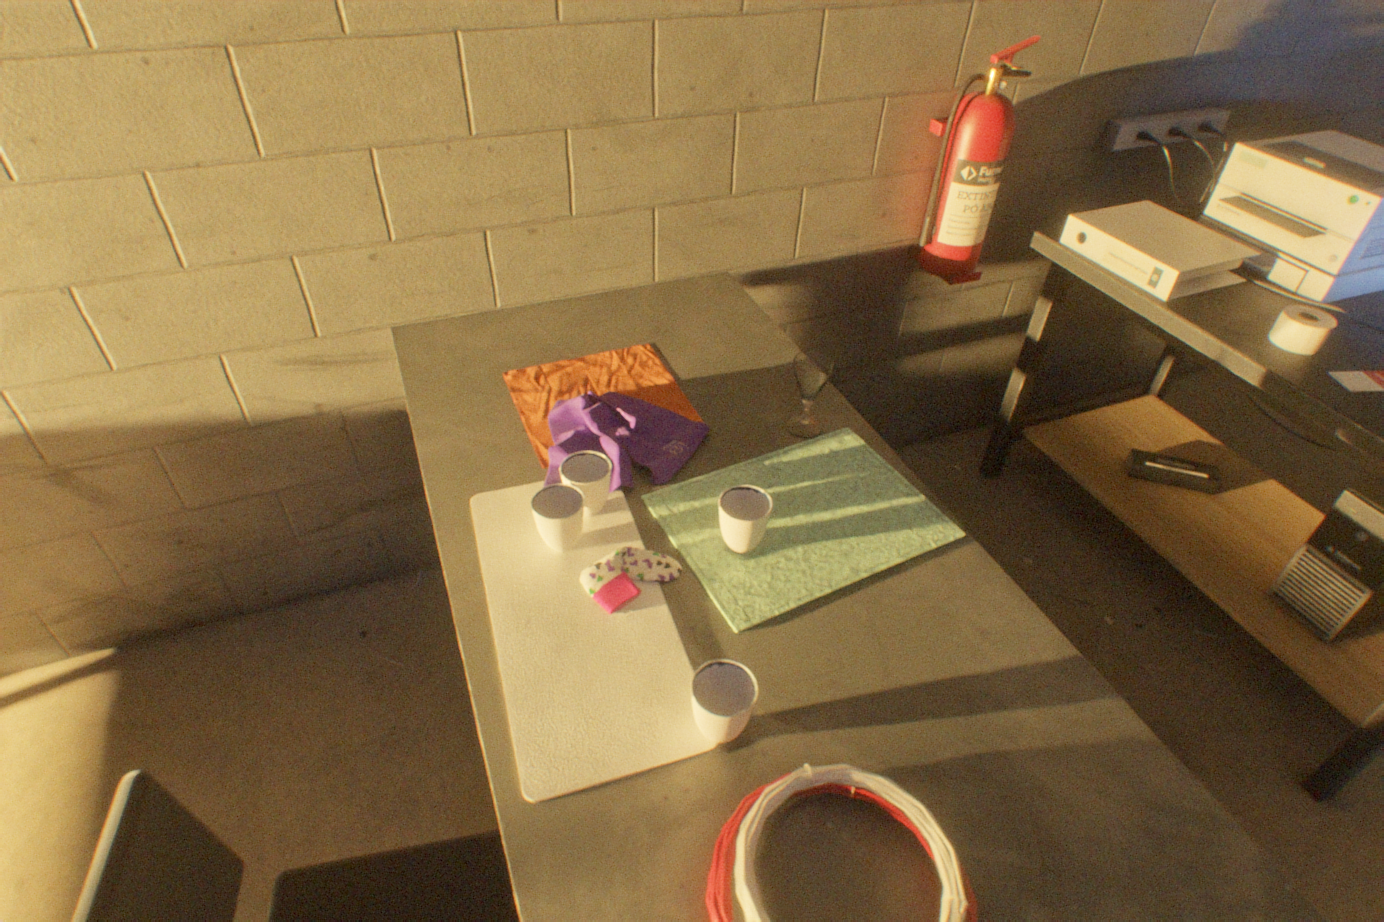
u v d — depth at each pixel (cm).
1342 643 194.9
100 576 194.3
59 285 152.9
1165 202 255.0
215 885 104.7
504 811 92.0
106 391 168.2
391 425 198.9
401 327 172.4
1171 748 193.9
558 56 161.2
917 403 269.9
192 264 159.4
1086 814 93.4
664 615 113.8
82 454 174.4
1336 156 194.5
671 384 158.4
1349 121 264.4
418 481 212.4
